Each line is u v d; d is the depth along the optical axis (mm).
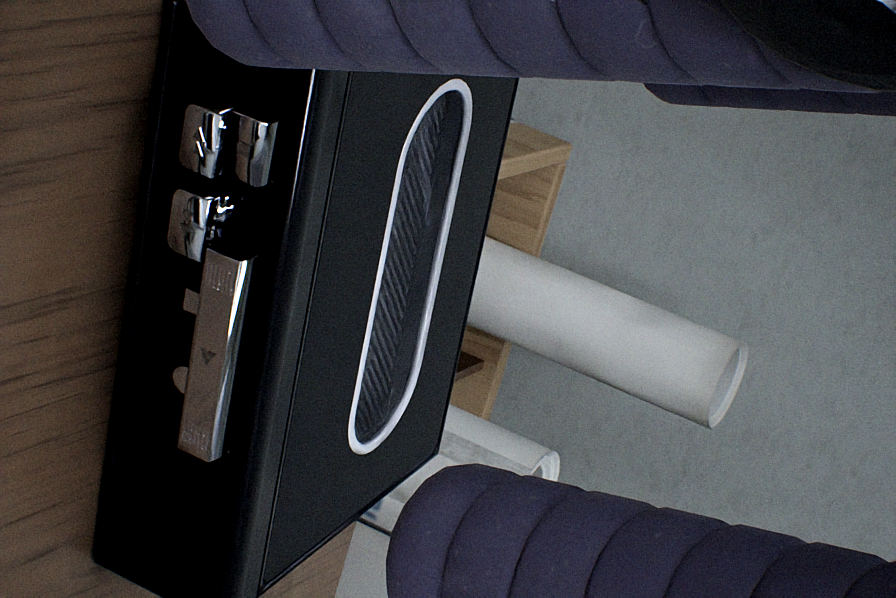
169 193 378
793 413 1319
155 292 387
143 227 383
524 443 959
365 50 129
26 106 342
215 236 372
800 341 1310
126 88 366
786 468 1327
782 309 1312
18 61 335
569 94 1350
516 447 955
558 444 1391
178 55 367
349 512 440
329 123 366
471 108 416
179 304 385
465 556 152
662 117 1326
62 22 342
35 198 354
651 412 1360
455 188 424
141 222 383
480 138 426
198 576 405
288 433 399
